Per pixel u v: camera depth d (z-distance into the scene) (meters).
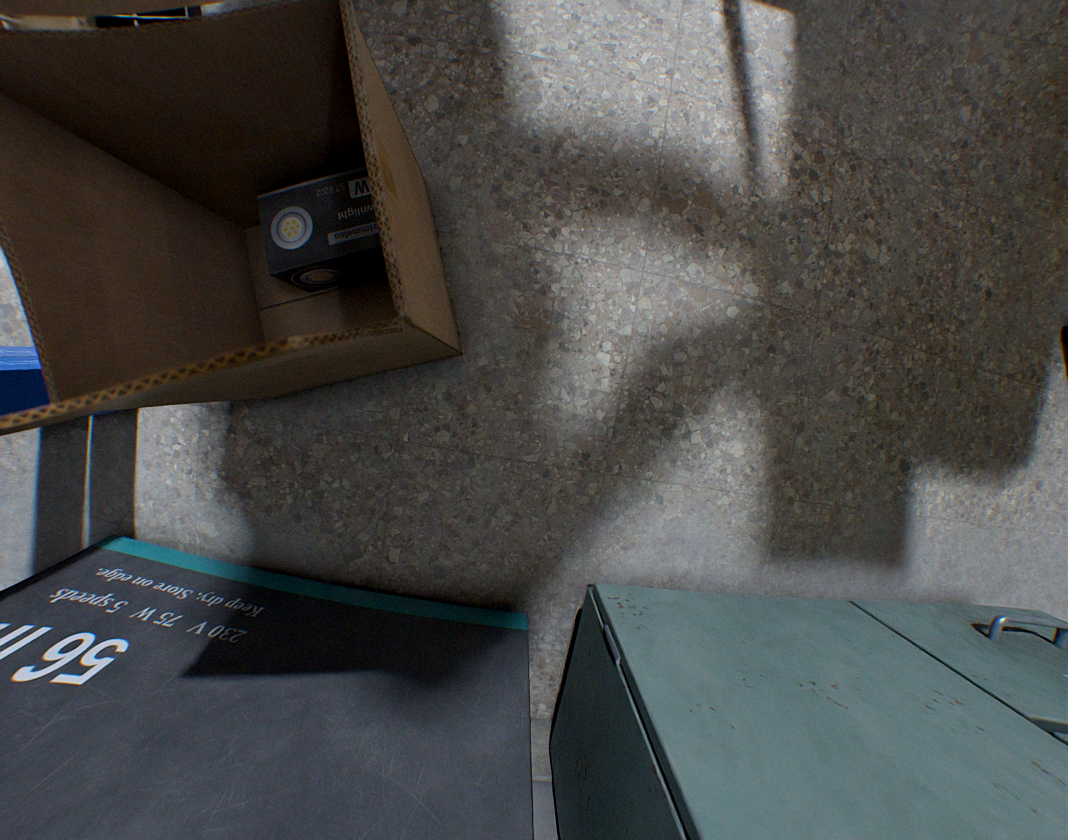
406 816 0.247
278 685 0.326
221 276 0.388
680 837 0.177
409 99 0.449
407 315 0.217
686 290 0.499
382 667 0.377
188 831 0.212
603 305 0.493
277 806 0.234
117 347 0.250
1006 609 0.495
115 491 0.464
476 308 0.482
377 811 0.246
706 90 0.475
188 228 0.341
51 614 0.324
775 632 0.376
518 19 0.448
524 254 0.480
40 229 0.207
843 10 0.477
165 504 0.472
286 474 0.482
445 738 0.316
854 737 0.236
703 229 0.493
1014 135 0.516
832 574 0.558
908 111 0.499
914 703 0.275
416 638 0.425
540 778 0.444
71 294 0.219
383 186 0.217
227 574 0.445
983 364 0.549
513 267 0.480
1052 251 0.541
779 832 0.169
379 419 0.485
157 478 0.468
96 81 0.207
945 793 0.201
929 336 0.535
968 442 0.559
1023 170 0.523
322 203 0.367
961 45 0.495
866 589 0.567
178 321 0.316
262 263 0.448
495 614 0.490
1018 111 0.513
